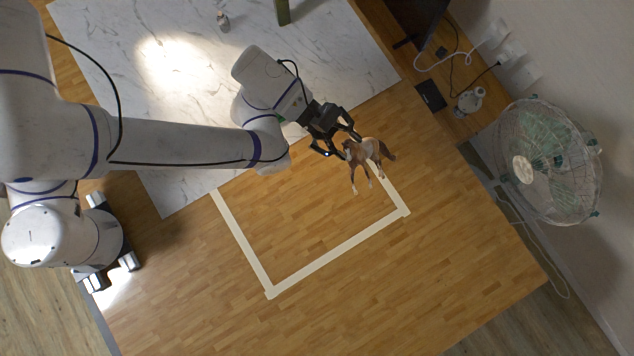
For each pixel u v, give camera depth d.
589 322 2.188
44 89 0.605
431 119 1.438
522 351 2.156
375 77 1.467
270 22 1.506
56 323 2.163
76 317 2.170
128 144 0.702
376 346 1.288
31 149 0.568
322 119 0.925
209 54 1.479
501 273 1.336
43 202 1.056
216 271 1.329
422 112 1.443
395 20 1.909
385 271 1.334
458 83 1.850
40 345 2.141
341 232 1.358
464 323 1.304
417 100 1.452
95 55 1.474
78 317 2.170
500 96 1.839
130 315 1.300
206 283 1.322
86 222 1.153
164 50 1.480
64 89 1.448
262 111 1.051
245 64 0.947
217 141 0.870
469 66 1.866
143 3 1.516
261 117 1.047
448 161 1.409
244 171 1.395
